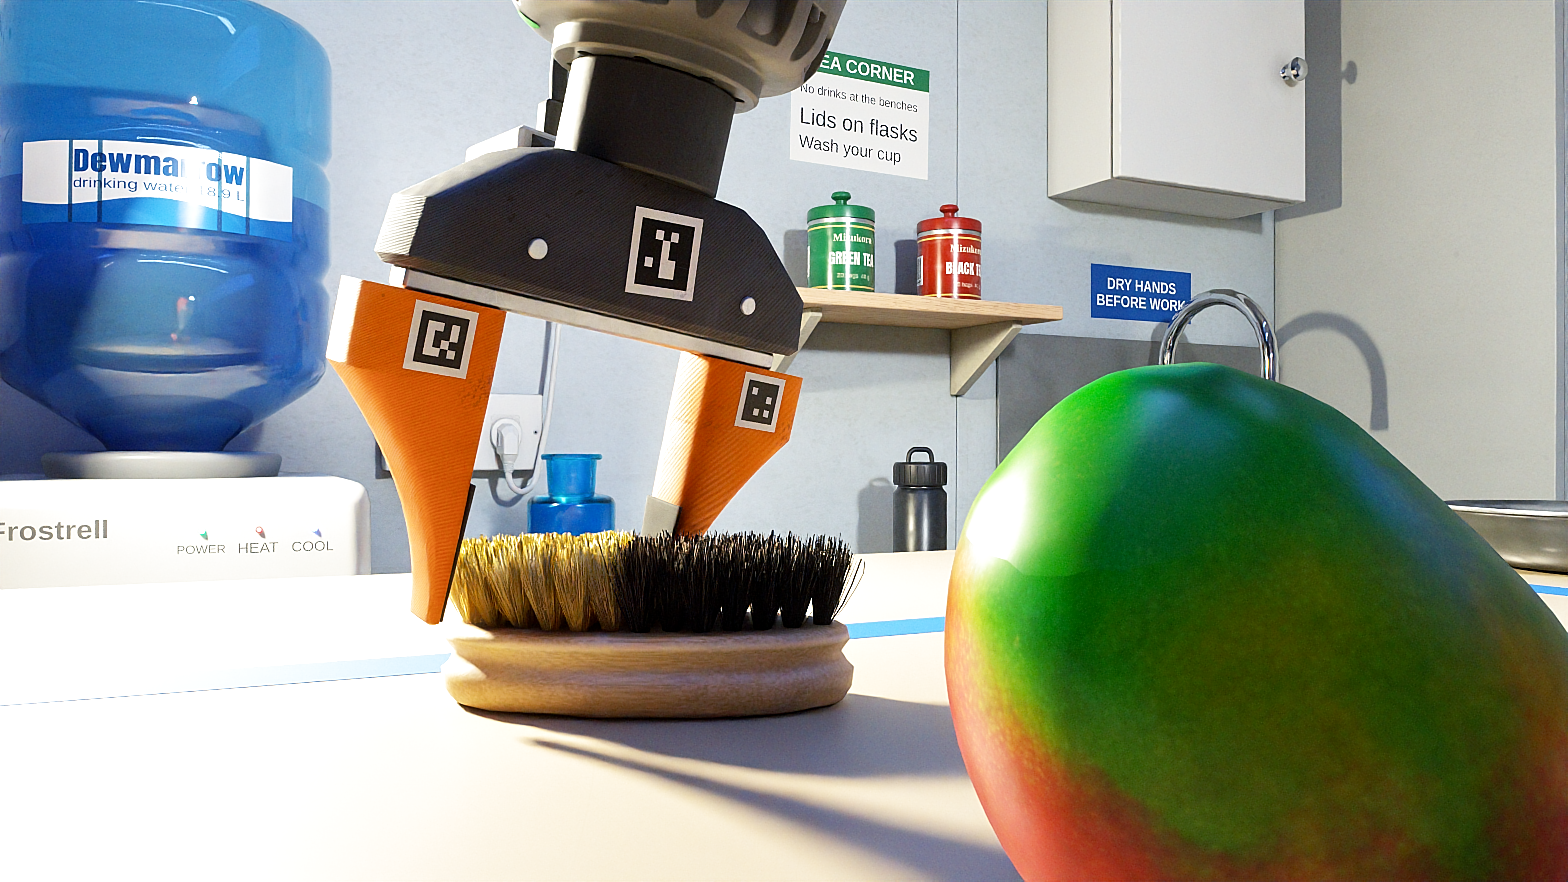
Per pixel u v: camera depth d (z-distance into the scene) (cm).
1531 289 151.0
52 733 30.4
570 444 137.2
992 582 14.0
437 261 29.6
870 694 36.0
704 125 33.3
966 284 146.1
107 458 90.9
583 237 32.1
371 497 127.3
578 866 21.1
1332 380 178.5
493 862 21.3
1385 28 170.1
